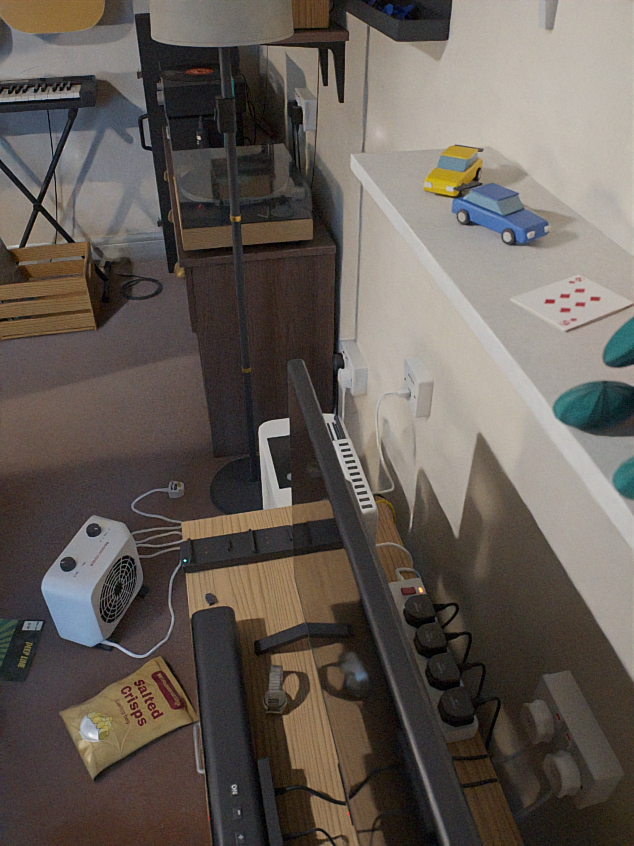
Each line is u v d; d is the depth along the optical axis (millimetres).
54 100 2591
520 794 1134
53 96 2558
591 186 729
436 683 1018
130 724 1483
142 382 2566
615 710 814
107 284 3117
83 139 2966
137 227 3257
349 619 687
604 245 695
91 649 1688
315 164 2081
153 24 1285
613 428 466
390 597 762
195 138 2420
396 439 1606
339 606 736
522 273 644
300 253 1850
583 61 709
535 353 537
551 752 910
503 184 828
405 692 534
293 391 869
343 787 890
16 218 3109
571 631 899
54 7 2488
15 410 2433
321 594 859
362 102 1514
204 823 1374
